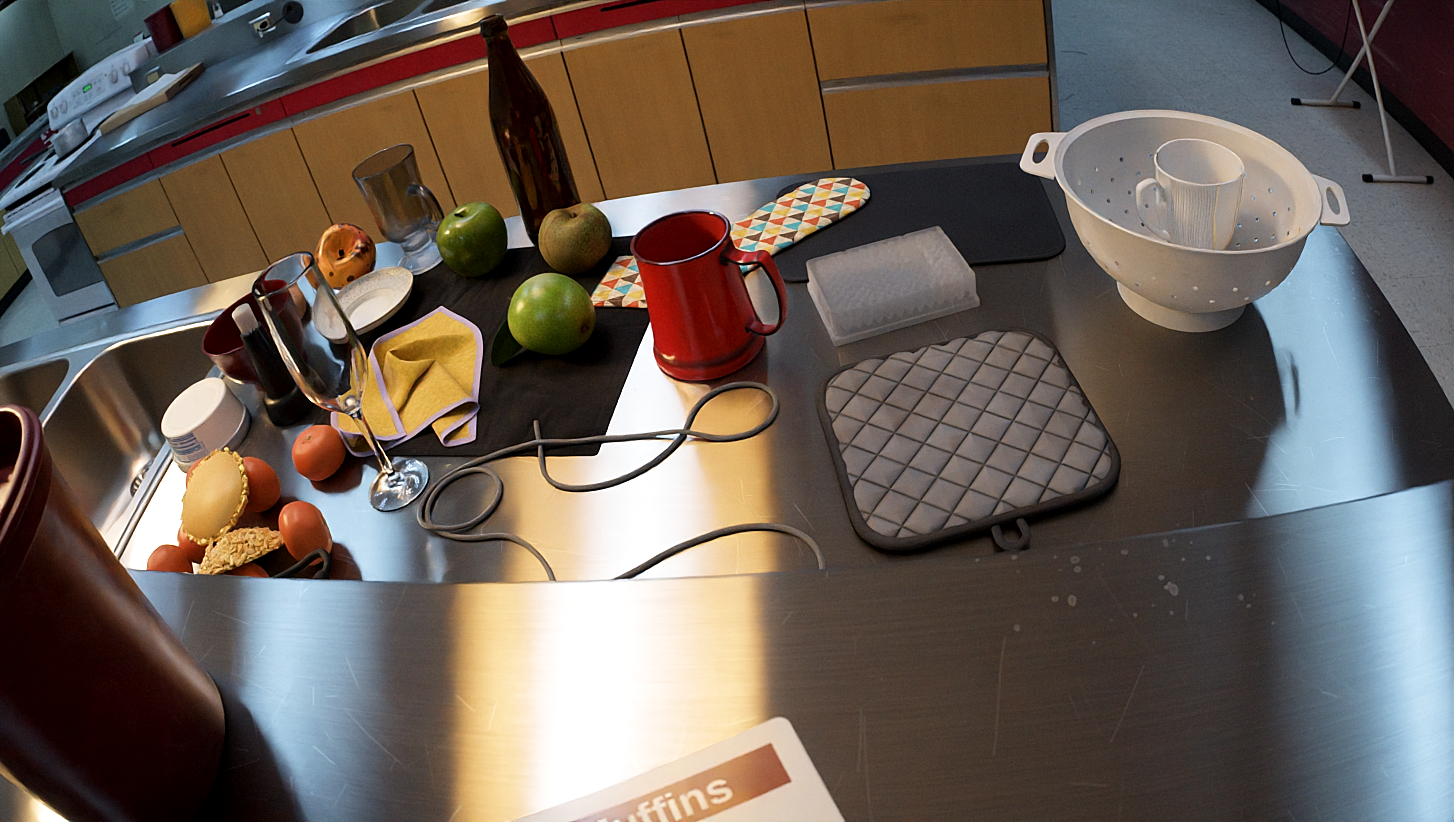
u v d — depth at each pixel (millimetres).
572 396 745
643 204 977
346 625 406
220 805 328
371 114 2238
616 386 743
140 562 697
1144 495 545
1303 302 644
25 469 255
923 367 669
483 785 327
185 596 441
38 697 242
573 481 670
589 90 2167
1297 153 2484
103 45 7731
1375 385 554
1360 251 2036
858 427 636
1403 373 553
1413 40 2247
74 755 259
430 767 337
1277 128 2631
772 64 2082
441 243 895
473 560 628
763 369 723
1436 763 219
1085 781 278
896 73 2078
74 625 266
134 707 294
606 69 2125
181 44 2697
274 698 376
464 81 2165
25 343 1227
